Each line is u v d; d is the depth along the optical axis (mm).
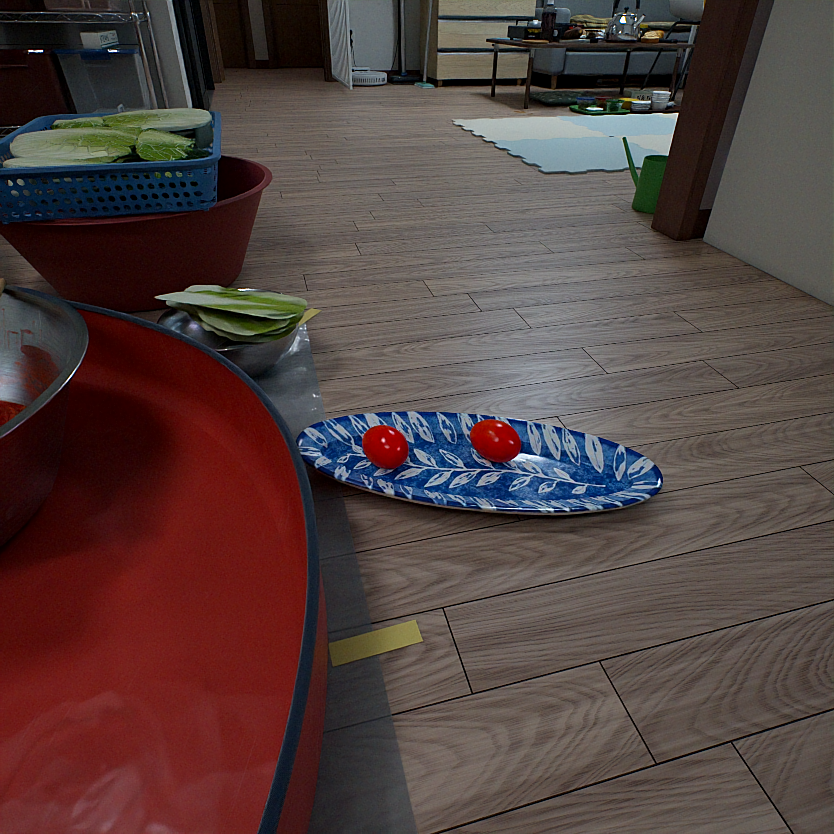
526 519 662
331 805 422
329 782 435
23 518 621
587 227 1560
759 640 538
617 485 694
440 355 974
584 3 4391
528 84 3349
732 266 1332
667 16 4594
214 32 4272
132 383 871
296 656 516
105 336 848
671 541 637
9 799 421
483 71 4324
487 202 1750
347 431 752
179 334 760
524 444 746
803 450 773
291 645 525
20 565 596
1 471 540
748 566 610
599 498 655
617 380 914
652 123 2966
